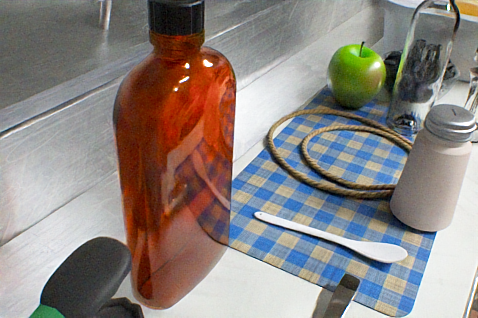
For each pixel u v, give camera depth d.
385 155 0.550
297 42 0.817
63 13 0.500
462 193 0.502
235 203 0.463
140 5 0.558
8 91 0.395
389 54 0.684
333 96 0.635
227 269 0.396
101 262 0.296
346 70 0.597
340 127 0.587
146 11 0.552
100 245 0.306
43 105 0.413
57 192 0.456
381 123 0.611
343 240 0.421
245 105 0.658
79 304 0.278
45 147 0.425
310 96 0.693
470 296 0.406
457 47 0.707
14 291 0.380
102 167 0.499
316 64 0.790
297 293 0.380
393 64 0.656
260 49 0.710
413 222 0.439
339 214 0.460
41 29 0.469
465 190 0.507
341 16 0.959
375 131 0.584
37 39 0.456
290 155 0.538
